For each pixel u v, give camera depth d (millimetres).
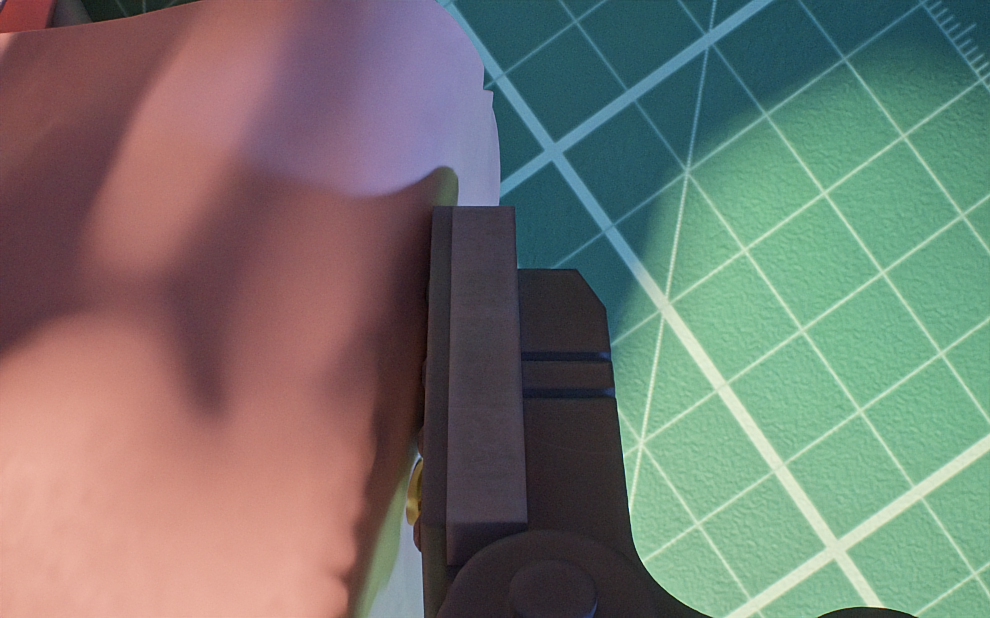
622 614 78
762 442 139
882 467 136
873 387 137
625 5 144
